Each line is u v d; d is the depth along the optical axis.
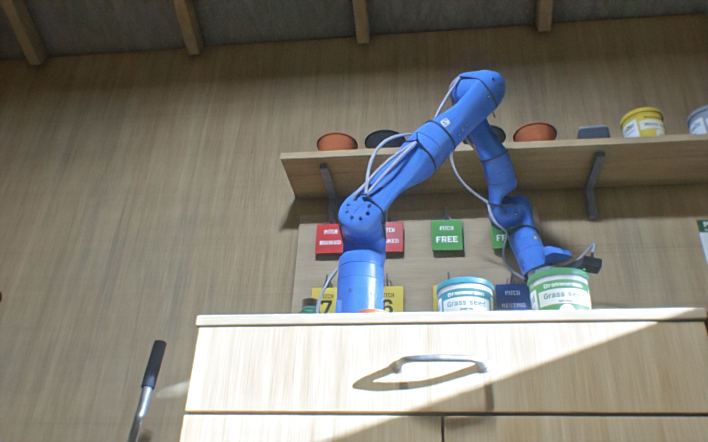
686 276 1.568
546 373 0.937
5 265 1.827
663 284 1.564
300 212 1.797
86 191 1.928
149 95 2.099
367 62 2.056
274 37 2.159
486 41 2.040
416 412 0.936
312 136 1.930
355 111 1.959
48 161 2.007
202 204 1.852
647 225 1.649
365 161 1.647
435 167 1.358
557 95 1.897
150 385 1.379
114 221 1.859
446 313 0.998
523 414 0.926
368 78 2.021
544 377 0.934
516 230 1.513
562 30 2.025
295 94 2.024
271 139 1.943
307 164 1.668
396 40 2.090
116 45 2.220
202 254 1.766
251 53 2.141
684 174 1.653
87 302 1.733
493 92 1.406
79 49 2.240
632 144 1.550
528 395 0.924
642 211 1.671
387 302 1.589
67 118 2.091
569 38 2.004
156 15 2.138
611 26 2.009
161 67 2.159
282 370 0.987
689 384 0.905
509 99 1.911
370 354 0.983
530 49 2.001
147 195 1.892
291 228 1.774
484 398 0.929
